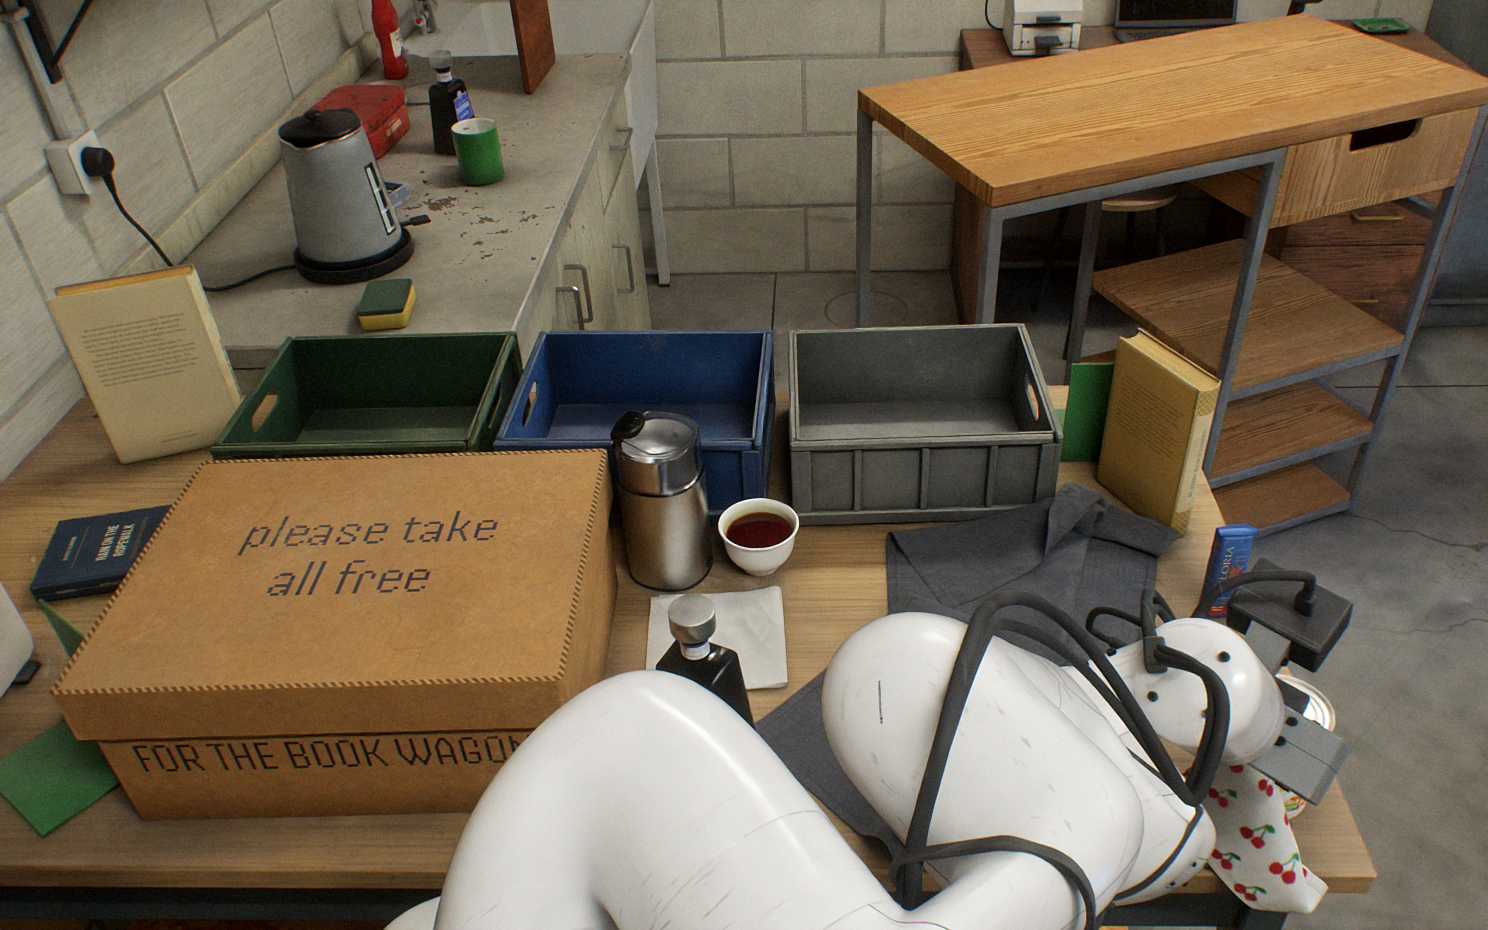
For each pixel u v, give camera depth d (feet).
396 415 5.053
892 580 4.153
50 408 5.243
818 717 3.657
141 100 5.965
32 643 3.956
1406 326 7.770
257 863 3.303
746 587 4.159
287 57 7.569
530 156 7.147
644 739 1.394
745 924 1.250
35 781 3.549
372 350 4.927
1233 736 2.177
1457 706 7.228
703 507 4.055
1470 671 7.454
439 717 3.133
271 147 7.110
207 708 3.105
